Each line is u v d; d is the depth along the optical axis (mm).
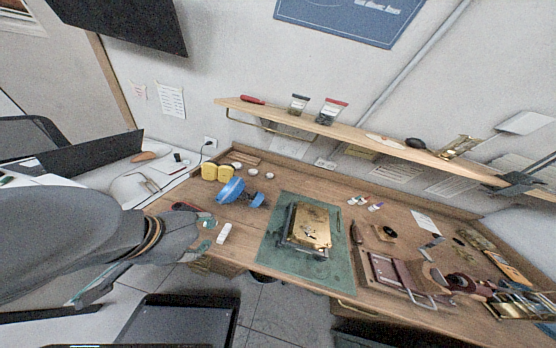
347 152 739
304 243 432
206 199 539
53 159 504
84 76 1372
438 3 384
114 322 681
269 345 732
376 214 700
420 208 844
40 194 101
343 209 674
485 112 511
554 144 526
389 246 554
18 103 1132
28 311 423
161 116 872
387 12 412
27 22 1010
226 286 888
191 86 700
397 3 398
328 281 399
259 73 594
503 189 429
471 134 565
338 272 426
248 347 711
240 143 851
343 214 645
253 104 529
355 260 466
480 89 475
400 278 402
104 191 605
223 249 407
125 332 553
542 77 428
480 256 624
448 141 601
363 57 489
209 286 870
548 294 538
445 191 761
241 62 583
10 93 1083
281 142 794
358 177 836
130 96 826
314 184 795
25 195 96
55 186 110
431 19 404
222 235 386
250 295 879
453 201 794
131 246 134
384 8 409
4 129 612
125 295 761
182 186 564
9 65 1029
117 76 758
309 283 385
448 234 700
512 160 541
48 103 1261
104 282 170
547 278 555
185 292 823
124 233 138
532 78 434
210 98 719
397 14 410
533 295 298
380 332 875
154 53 638
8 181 548
